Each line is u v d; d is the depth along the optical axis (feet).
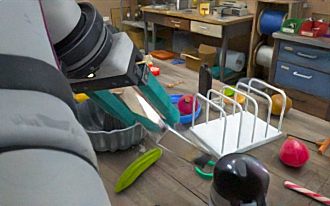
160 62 5.184
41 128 0.222
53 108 0.250
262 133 2.879
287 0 7.761
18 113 0.222
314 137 2.904
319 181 2.314
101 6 13.658
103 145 2.587
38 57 0.304
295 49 6.536
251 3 9.368
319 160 2.563
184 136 1.084
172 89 4.071
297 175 2.388
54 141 0.227
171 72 4.702
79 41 0.735
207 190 2.251
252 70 9.263
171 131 1.037
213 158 2.622
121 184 2.222
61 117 0.248
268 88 7.424
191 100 3.222
